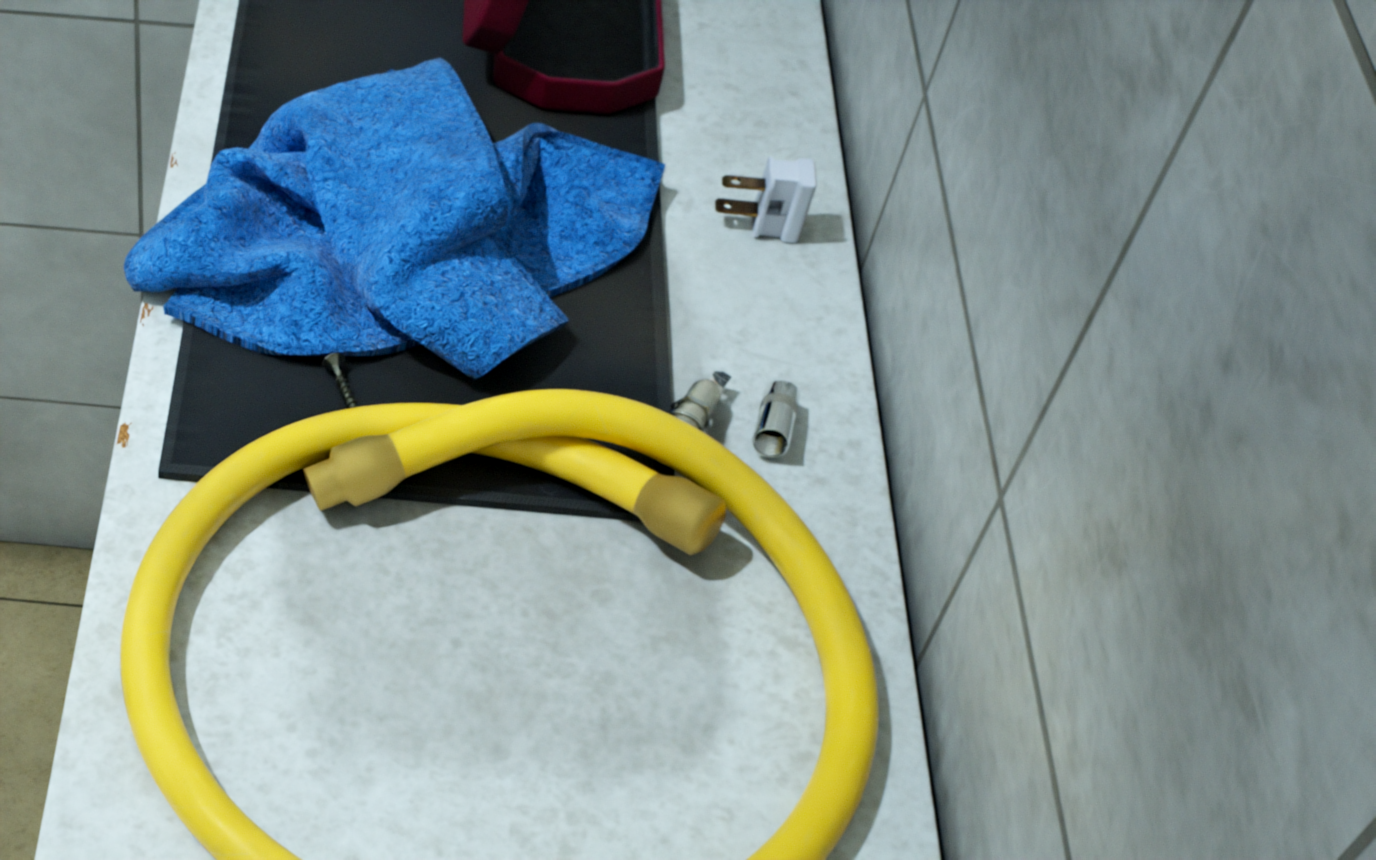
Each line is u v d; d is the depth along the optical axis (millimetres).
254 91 832
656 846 608
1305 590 403
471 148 743
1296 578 407
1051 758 532
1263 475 426
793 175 764
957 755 610
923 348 687
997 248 617
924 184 705
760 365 740
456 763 626
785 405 707
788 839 591
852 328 754
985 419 613
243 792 618
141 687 622
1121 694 490
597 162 793
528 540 684
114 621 659
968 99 662
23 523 1858
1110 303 521
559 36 852
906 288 715
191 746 611
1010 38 624
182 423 711
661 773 625
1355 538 385
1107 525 509
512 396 677
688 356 743
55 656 1799
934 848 609
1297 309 417
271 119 779
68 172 1517
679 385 733
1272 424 424
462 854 605
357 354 729
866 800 620
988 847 575
